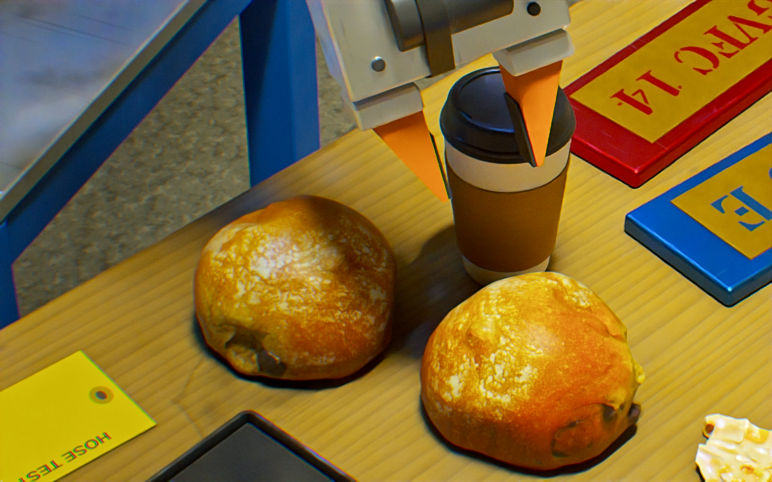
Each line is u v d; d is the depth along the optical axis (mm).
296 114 1551
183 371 1120
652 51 1323
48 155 1243
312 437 1091
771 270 1188
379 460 1081
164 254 1185
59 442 1077
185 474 1052
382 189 1235
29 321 1141
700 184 1232
